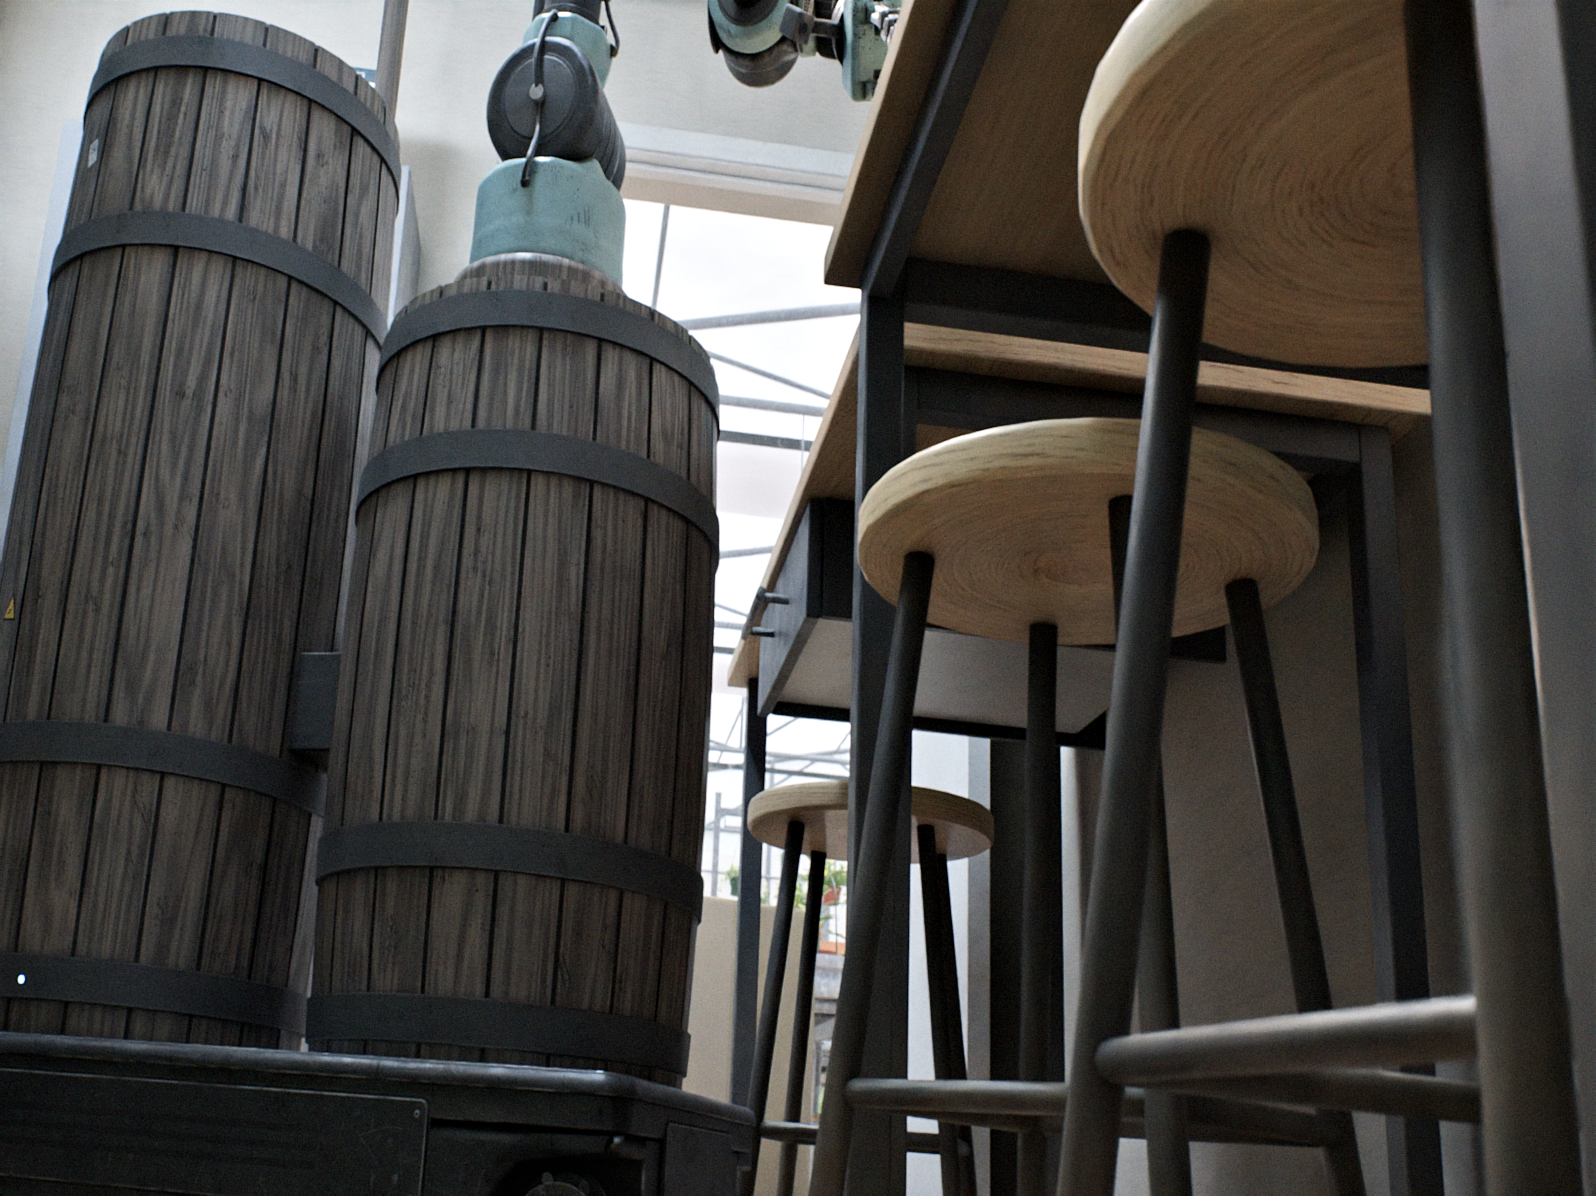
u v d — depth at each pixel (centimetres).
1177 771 211.5
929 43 109.6
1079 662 189.7
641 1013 135.2
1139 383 149.8
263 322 159.1
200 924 144.7
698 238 698.4
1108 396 151.3
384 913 132.7
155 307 156.2
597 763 135.7
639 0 412.8
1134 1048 57.8
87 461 152.6
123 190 161.1
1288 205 65.1
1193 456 90.1
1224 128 60.8
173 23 166.3
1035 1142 108.9
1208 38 56.3
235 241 159.3
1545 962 40.4
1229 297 72.0
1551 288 37.1
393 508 144.3
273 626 154.1
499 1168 118.9
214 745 147.7
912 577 102.8
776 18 159.6
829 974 567.4
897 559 104.9
